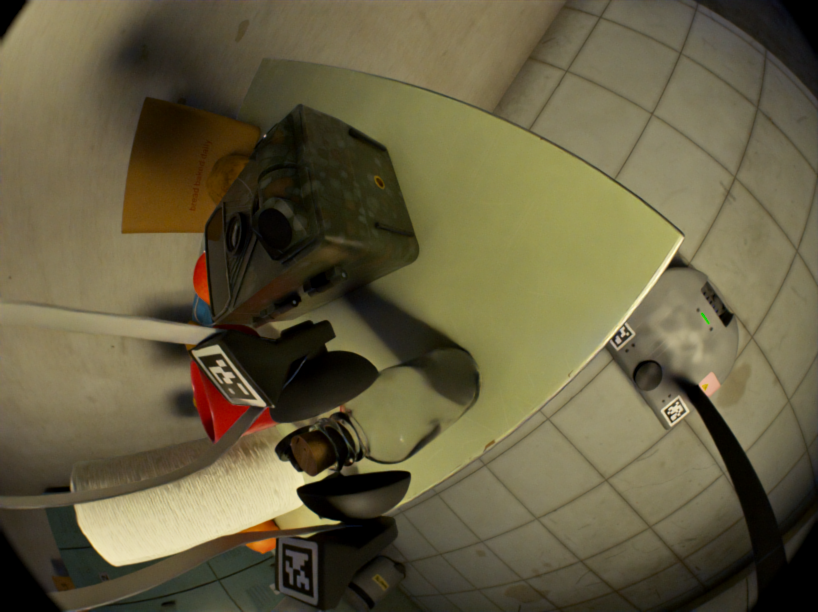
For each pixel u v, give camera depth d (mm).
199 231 323
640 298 101
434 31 527
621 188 102
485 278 147
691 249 520
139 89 258
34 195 181
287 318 230
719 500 343
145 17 173
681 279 446
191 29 250
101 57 162
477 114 144
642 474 568
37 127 126
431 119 163
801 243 232
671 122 505
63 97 145
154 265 486
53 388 347
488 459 912
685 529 399
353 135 155
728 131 377
